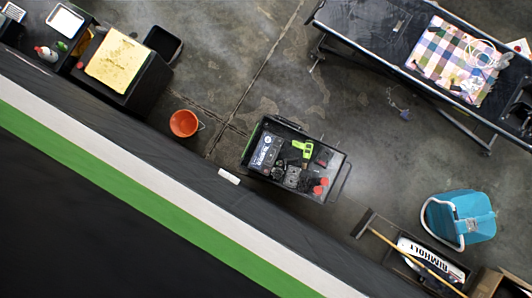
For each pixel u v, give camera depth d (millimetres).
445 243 4307
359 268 2465
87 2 4603
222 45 4575
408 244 4365
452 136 4515
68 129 1214
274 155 3466
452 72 3725
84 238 507
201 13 4597
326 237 3613
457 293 4223
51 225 487
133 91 3793
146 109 4336
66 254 438
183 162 2448
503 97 3713
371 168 4493
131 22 4590
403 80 4052
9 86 1357
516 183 4484
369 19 3756
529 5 4605
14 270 353
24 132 859
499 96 3714
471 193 3952
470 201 3887
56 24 3706
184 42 4577
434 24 3752
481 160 4499
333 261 1977
